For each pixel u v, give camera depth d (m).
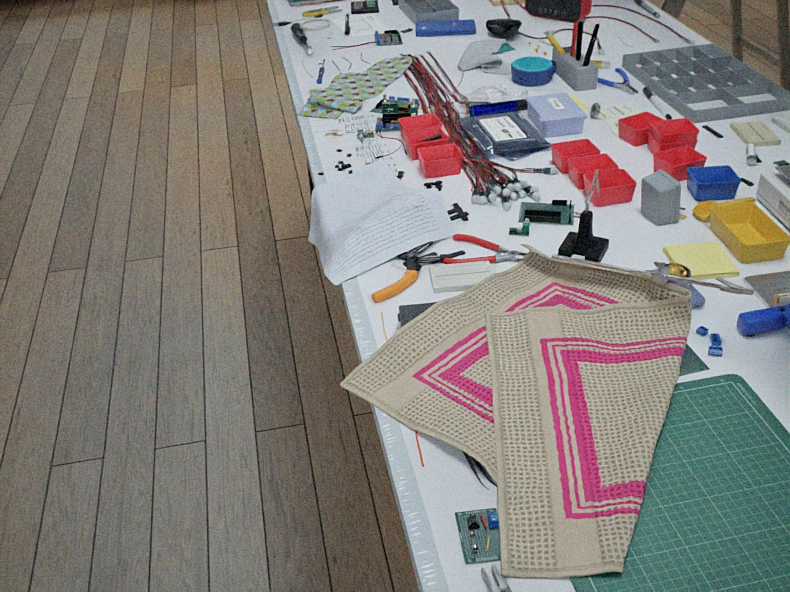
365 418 2.044
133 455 1.981
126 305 2.476
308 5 2.238
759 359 1.008
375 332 1.086
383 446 0.934
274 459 1.949
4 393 2.182
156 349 2.301
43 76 4.052
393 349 1.036
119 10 4.867
